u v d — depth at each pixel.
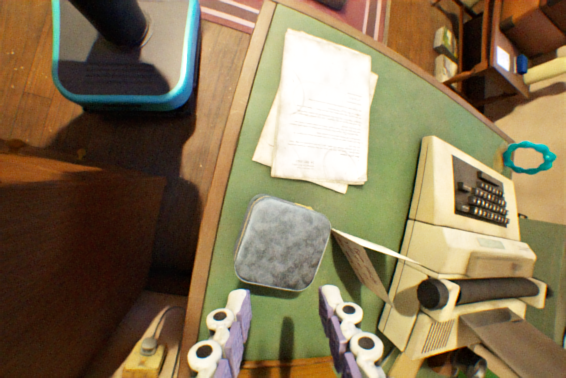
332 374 0.270
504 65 0.867
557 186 0.856
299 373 0.264
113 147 0.779
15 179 0.193
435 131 0.360
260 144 0.262
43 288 0.218
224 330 0.090
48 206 0.207
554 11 0.747
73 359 0.299
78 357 0.310
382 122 0.320
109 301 0.403
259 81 0.261
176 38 0.624
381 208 0.324
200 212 0.895
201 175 0.892
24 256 0.188
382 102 0.319
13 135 0.658
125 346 0.437
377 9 1.147
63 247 0.242
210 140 0.899
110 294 0.405
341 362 0.081
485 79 1.291
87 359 0.338
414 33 1.251
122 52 0.571
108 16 0.436
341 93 0.291
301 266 0.230
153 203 0.633
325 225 0.237
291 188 0.278
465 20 1.455
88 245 0.304
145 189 0.540
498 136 0.443
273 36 0.264
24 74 0.662
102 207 0.335
